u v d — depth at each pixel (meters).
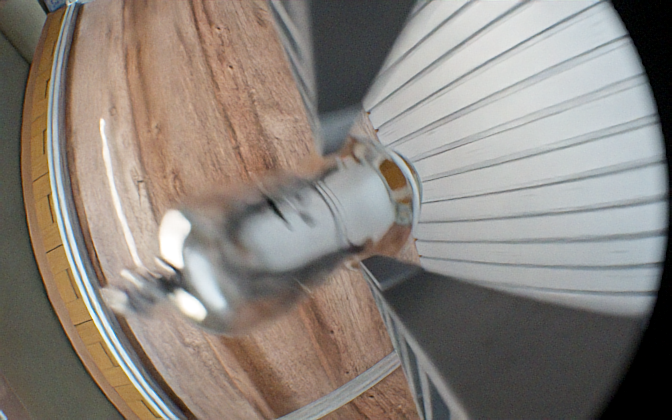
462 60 0.222
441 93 0.292
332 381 0.379
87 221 0.283
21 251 0.562
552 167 0.156
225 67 0.381
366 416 0.296
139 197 0.318
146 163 0.326
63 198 0.247
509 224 0.242
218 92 0.373
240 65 0.390
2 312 0.299
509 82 0.174
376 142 0.075
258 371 0.341
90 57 0.292
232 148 0.372
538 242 0.198
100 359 0.513
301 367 0.365
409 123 0.370
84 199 0.284
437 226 0.392
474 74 0.224
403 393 0.315
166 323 0.307
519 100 0.171
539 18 0.087
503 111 0.200
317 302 0.388
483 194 0.282
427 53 0.268
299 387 0.358
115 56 0.312
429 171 0.370
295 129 0.409
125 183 0.312
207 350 0.321
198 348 0.317
